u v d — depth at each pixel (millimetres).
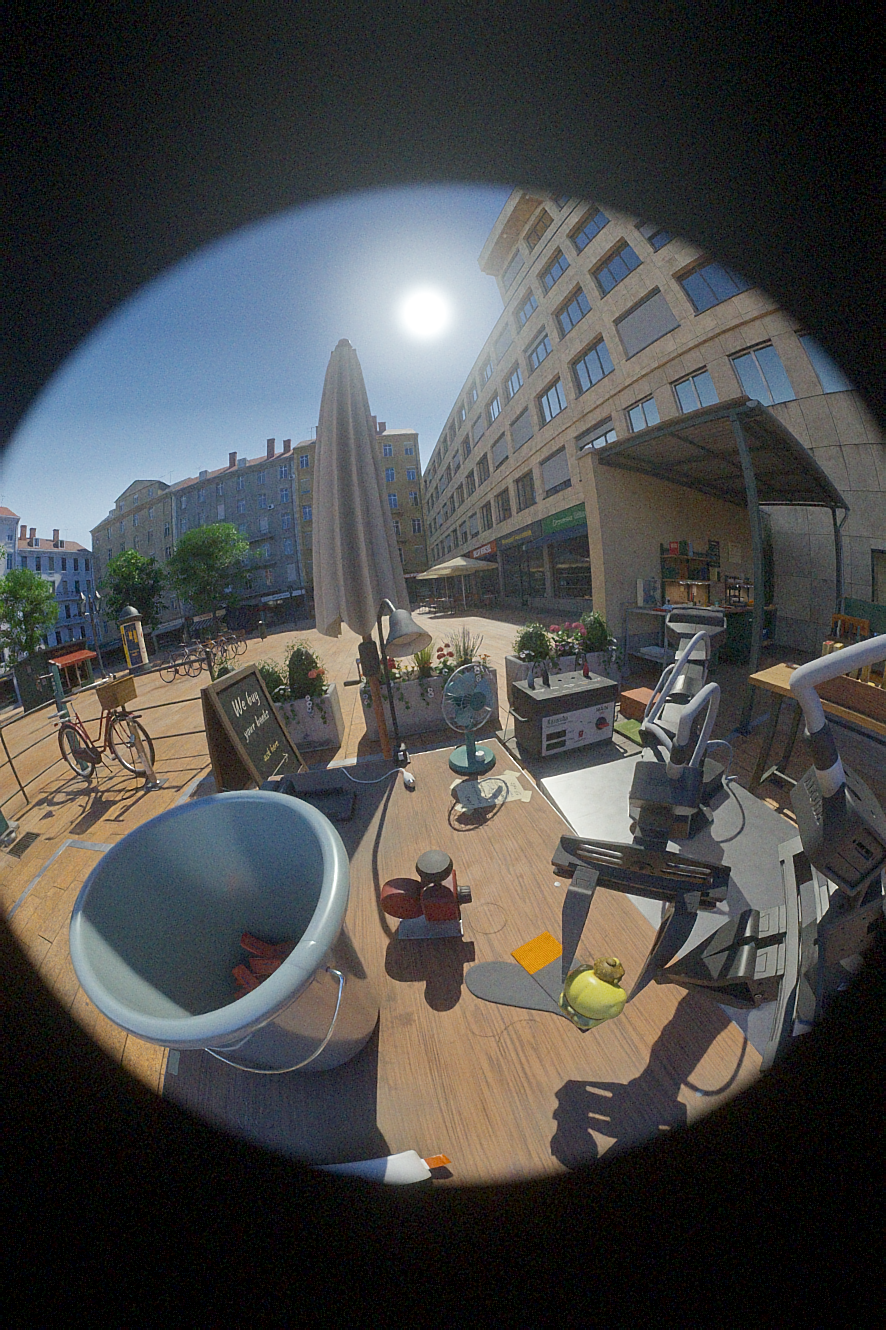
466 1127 99
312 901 317
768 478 2221
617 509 3121
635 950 284
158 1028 50
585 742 1060
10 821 843
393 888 361
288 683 2608
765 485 2418
